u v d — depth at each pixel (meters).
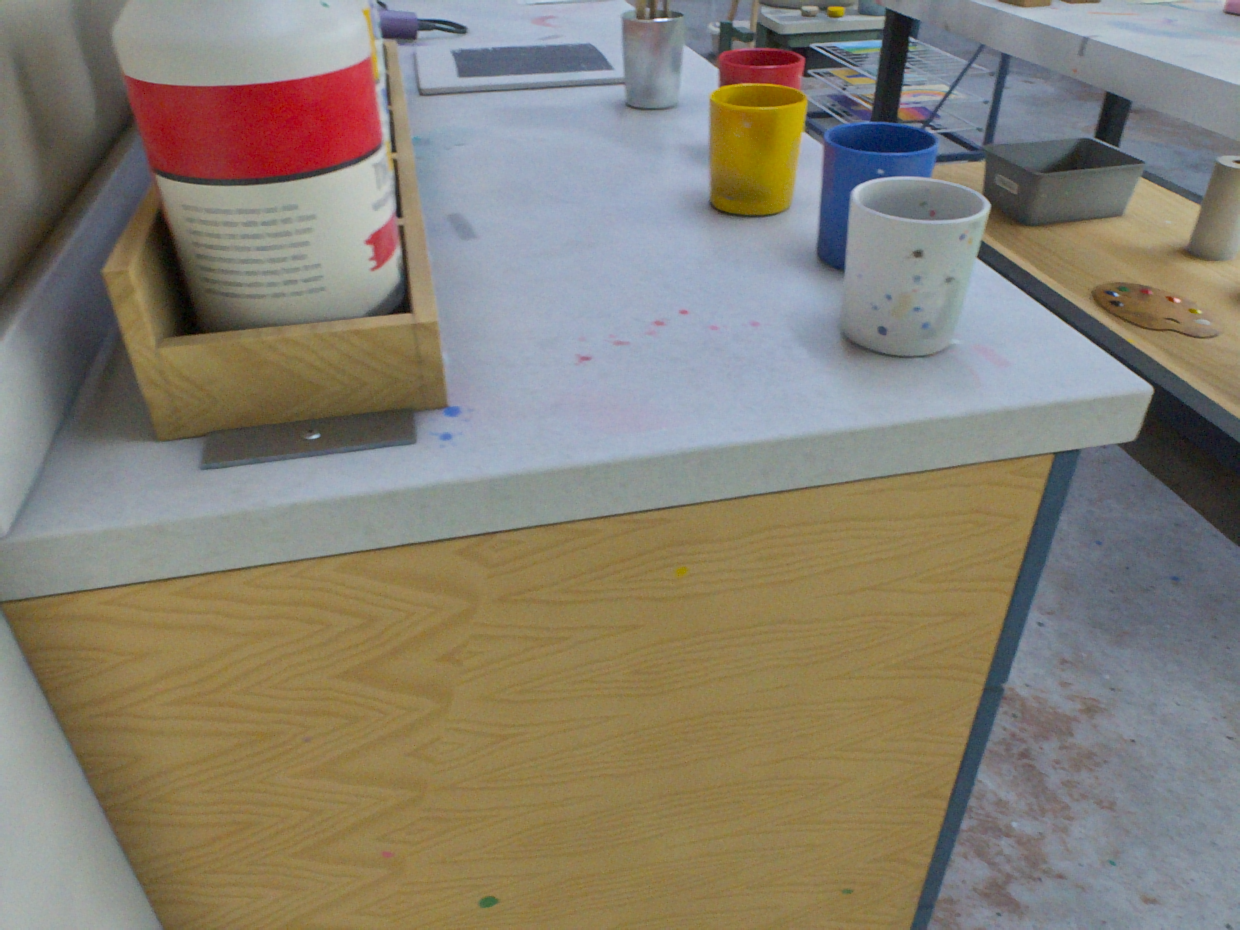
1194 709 1.465
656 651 0.532
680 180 0.787
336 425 0.473
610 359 0.534
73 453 0.460
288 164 0.428
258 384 0.462
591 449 0.459
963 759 0.662
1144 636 1.593
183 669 0.466
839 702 0.593
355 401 0.478
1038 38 2.071
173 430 0.466
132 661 0.457
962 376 0.515
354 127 0.444
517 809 0.582
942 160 3.381
